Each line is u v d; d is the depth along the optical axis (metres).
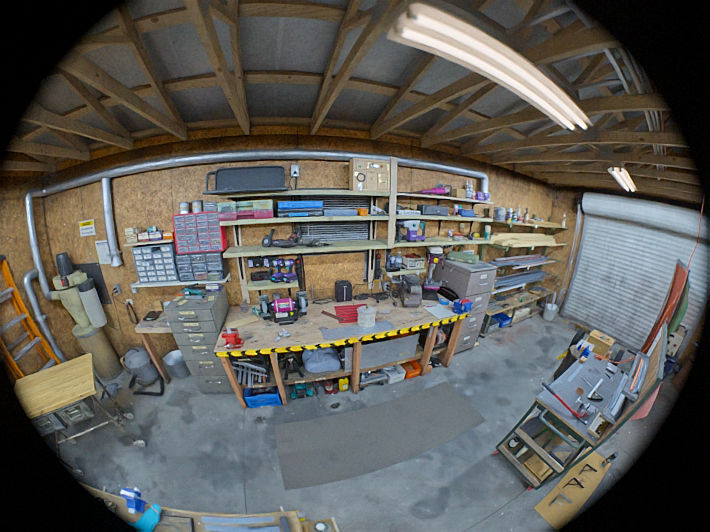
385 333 1.810
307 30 0.817
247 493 0.867
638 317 1.654
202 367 1.644
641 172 0.983
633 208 1.577
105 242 1.534
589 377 0.903
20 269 0.757
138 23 0.353
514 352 2.431
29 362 0.638
